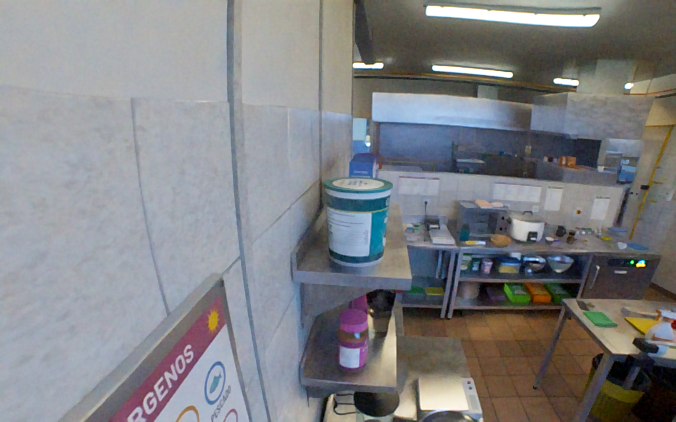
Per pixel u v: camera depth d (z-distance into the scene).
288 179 0.613
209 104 0.303
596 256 2.846
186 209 0.280
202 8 0.265
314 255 0.729
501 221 3.126
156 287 0.237
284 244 0.609
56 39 0.140
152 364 0.206
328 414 1.119
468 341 2.940
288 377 0.661
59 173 0.145
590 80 3.095
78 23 0.150
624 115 3.071
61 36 0.142
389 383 0.739
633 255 2.783
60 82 0.143
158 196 0.237
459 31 2.615
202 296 0.286
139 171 0.214
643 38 2.339
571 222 3.457
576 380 2.289
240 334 0.410
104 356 0.176
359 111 6.176
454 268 3.352
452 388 1.266
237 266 0.400
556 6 1.797
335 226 0.663
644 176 3.898
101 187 0.175
